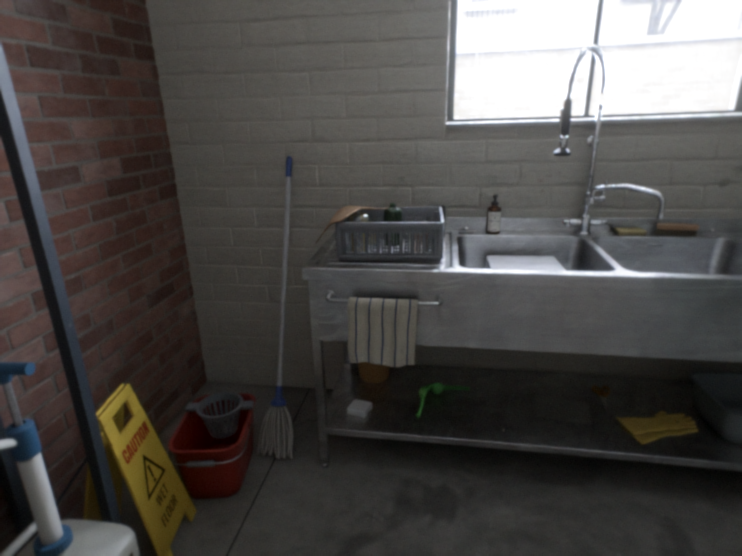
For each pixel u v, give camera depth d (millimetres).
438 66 2021
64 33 1686
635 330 1636
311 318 1833
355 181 2234
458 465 2055
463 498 1883
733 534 1715
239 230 2408
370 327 1708
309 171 2253
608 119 1970
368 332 1718
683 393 2175
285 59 2107
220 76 2175
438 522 1779
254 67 2139
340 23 2026
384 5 1979
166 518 1658
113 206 1940
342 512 1833
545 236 2082
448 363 2473
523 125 2025
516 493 1902
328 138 2189
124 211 2006
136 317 2107
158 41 2169
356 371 2418
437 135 2112
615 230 2073
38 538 1169
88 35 1796
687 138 1968
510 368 2424
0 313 1469
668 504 1841
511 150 2084
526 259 1977
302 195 2296
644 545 1676
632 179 2048
